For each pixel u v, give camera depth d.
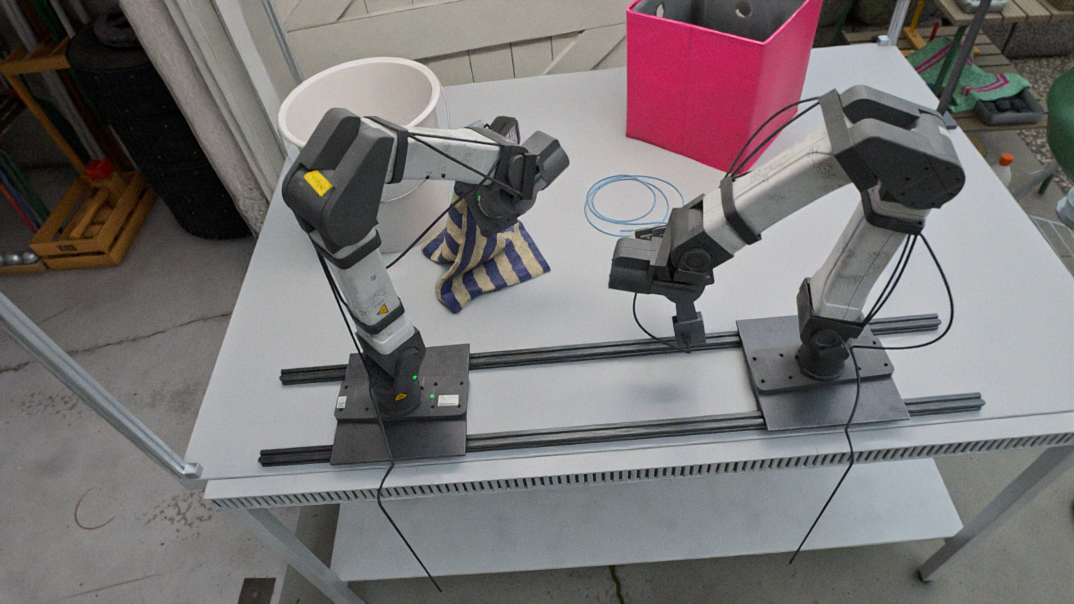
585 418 0.958
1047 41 2.806
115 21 2.113
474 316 1.105
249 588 1.677
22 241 2.736
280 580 1.695
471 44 1.647
